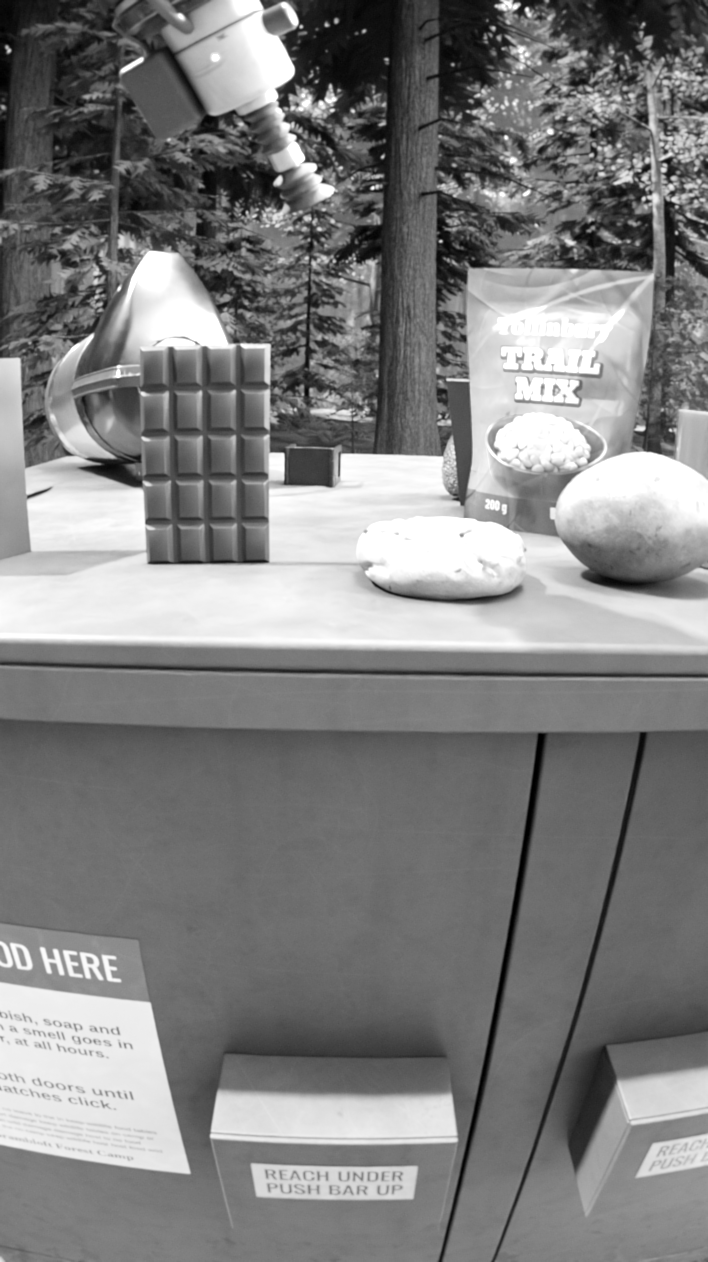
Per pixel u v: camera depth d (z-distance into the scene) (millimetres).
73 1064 422
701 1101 369
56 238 2920
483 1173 474
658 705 298
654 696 297
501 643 289
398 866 365
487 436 507
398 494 666
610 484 354
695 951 396
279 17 214
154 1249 527
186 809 351
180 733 337
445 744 342
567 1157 473
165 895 370
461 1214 499
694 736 345
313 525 511
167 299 626
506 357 485
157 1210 496
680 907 383
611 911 381
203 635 287
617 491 351
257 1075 399
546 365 470
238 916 375
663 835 365
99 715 294
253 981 392
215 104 235
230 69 221
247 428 377
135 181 3193
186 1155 461
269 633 292
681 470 357
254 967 388
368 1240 515
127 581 361
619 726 301
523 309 479
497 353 488
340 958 387
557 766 347
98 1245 529
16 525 411
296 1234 509
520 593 358
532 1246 533
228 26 209
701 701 298
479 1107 441
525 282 472
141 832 356
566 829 359
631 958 395
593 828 360
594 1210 399
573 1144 452
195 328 642
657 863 371
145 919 376
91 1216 505
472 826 358
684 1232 547
